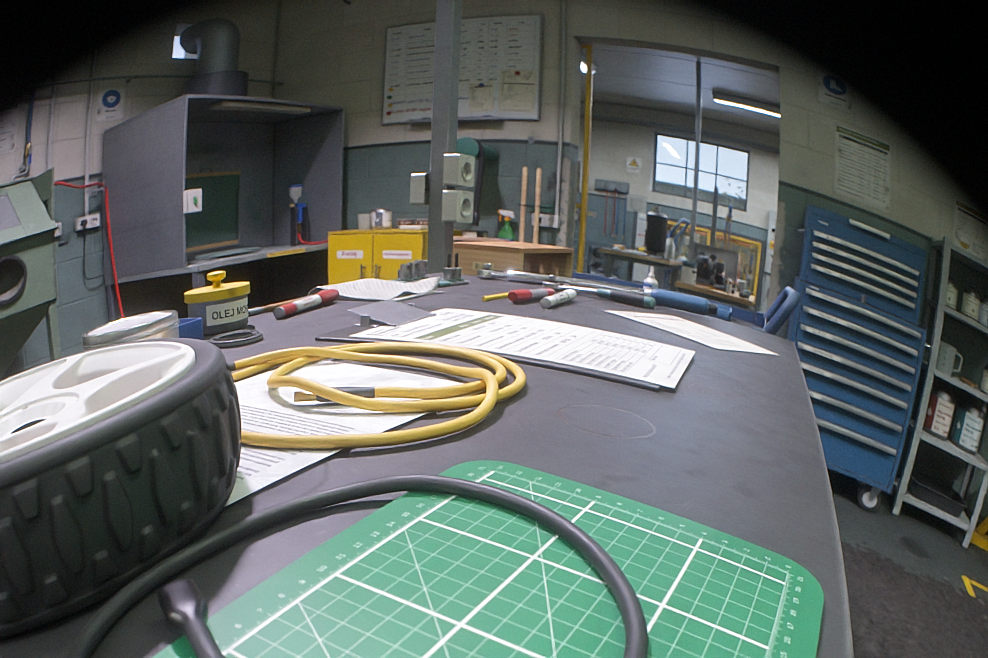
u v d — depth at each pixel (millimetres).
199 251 2884
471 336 551
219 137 2557
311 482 290
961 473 2388
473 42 2200
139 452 192
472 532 246
